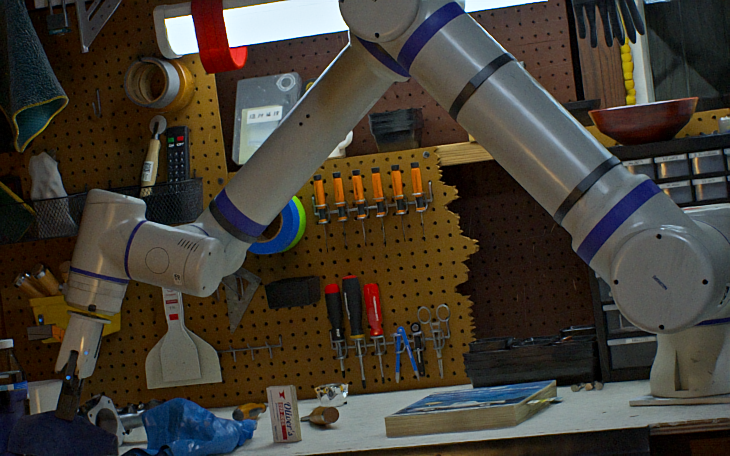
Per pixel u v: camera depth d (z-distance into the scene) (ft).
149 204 13.283
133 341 13.768
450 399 11.662
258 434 12.018
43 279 13.400
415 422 11.181
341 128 11.674
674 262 10.371
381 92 11.635
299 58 13.708
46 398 13.577
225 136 13.897
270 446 11.446
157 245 11.539
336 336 13.252
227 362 13.584
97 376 13.862
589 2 11.906
